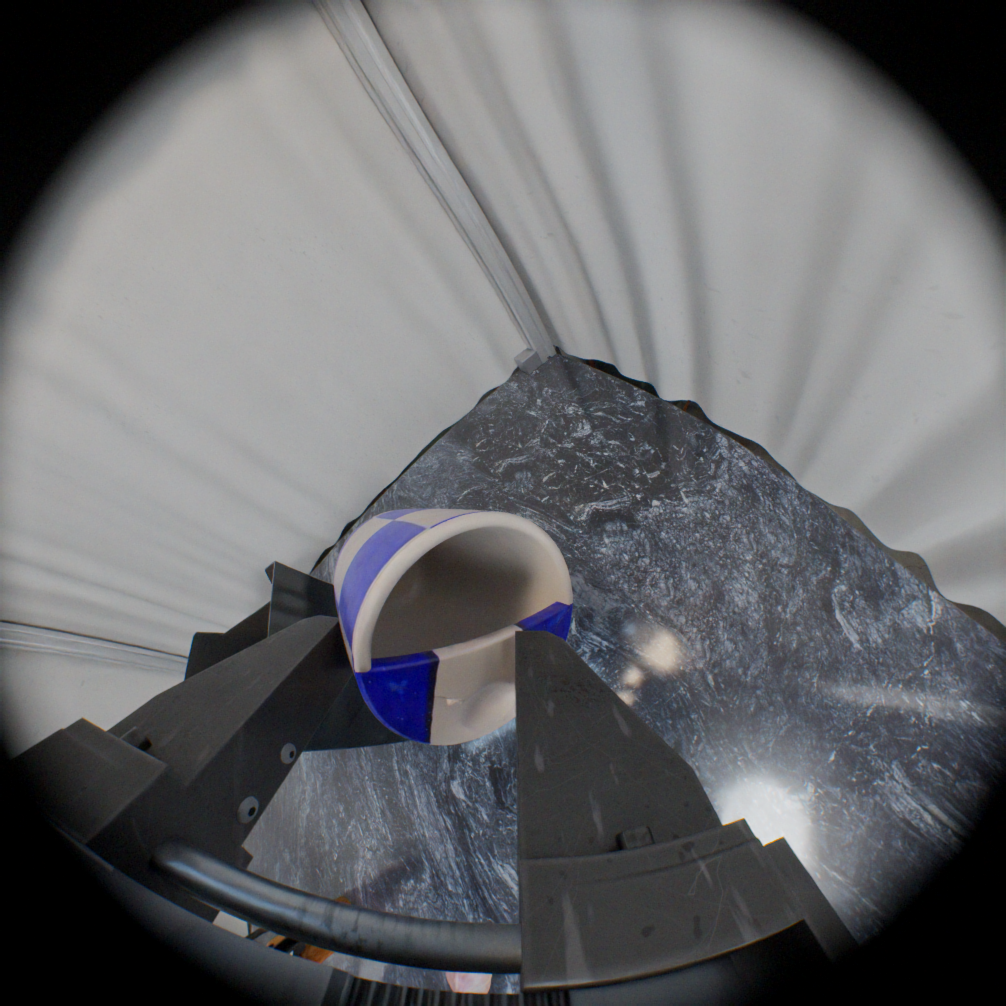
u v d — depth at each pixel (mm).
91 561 271
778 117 67
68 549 235
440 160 261
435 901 182
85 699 247
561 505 414
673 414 400
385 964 141
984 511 86
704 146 105
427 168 264
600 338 469
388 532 90
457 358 553
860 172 58
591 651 304
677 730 219
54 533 210
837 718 144
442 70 145
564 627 112
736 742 184
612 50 81
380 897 197
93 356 176
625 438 419
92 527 255
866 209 67
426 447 1017
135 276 166
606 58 87
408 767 306
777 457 289
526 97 142
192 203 164
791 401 221
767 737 171
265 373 362
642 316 330
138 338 205
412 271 397
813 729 151
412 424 589
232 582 517
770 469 295
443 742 77
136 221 137
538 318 523
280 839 289
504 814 233
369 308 399
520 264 429
